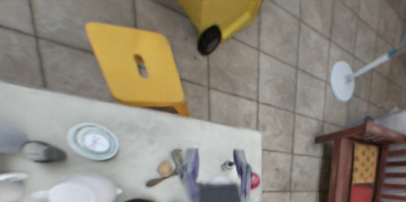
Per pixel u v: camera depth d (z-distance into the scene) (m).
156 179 0.521
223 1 0.870
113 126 0.459
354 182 1.581
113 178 0.476
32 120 0.388
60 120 0.409
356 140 1.554
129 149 0.484
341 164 1.501
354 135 1.482
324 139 1.624
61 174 0.425
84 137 0.429
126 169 0.487
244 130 0.645
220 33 1.029
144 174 0.511
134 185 0.503
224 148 0.618
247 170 0.156
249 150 0.669
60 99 0.404
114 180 0.478
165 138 0.522
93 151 0.441
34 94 0.384
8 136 0.345
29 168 0.398
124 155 0.480
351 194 1.596
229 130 0.617
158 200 0.540
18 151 0.381
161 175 0.506
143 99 0.690
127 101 0.669
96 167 0.455
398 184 1.620
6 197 0.359
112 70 0.632
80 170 0.441
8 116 0.371
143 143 0.497
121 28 0.625
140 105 0.715
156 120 0.504
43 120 0.396
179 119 0.533
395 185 1.644
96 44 0.601
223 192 0.087
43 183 0.412
